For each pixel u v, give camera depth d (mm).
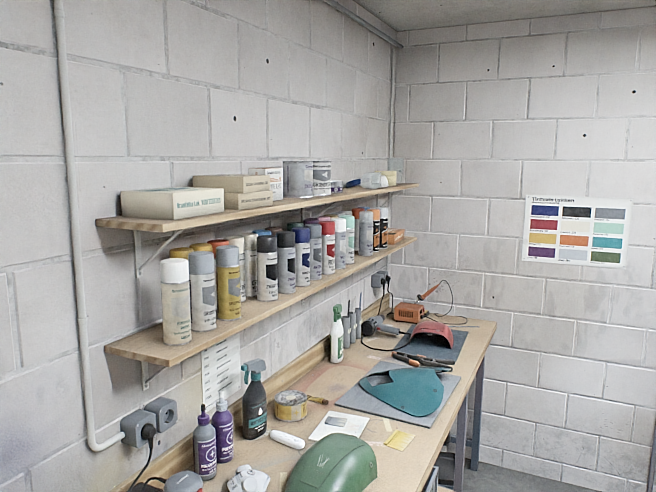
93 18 1128
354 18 2312
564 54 2609
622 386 2720
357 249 2480
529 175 2759
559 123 2660
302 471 1404
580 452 2861
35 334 1063
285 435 1658
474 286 2973
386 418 1815
